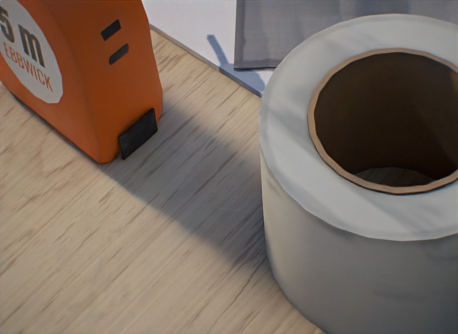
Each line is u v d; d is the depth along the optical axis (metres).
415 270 0.335
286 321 0.372
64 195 0.413
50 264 0.393
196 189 0.410
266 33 0.454
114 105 0.408
